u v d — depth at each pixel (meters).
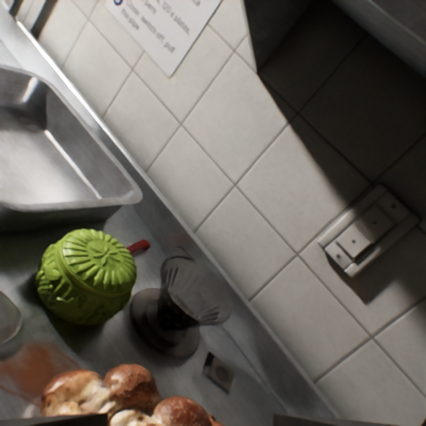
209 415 0.519
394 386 0.620
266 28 0.627
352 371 0.647
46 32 0.941
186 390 0.580
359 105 0.624
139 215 0.802
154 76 0.804
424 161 0.586
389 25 0.378
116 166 0.749
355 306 0.640
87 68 0.888
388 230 0.597
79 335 0.538
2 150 0.701
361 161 0.626
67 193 0.722
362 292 0.634
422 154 0.587
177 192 0.791
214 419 0.525
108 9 0.850
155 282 0.697
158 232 0.782
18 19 0.951
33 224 0.597
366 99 0.619
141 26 0.812
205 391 0.600
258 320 0.689
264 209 0.705
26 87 0.804
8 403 0.436
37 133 0.796
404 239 0.603
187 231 0.750
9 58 0.937
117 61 0.847
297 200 0.676
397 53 0.557
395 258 0.610
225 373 0.645
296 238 0.680
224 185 0.741
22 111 0.817
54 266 0.519
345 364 0.652
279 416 0.096
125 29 0.831
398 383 0.617
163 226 0.775
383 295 0.620
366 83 0.618
